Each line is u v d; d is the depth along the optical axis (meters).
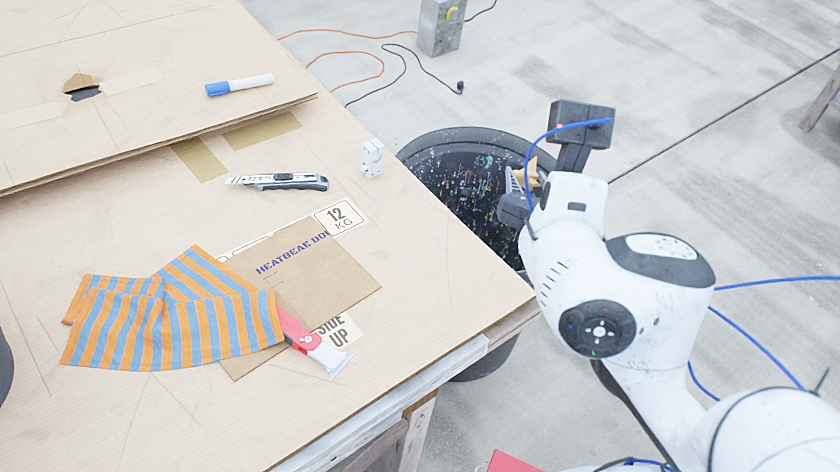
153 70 1.466
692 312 0.687
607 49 3.461
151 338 1.088
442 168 2.038
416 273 1.247
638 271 0.676
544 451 2.013
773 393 0.521
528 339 2.264
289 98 1.452
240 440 1.009
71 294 1.143
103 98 1.392
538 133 2.969
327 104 1.535
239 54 1.536
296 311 1.162
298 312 1.161
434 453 1.973
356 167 1.412
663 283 0.675
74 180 1.309
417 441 1.380
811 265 2.620
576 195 0.753
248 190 1.339
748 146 3.061
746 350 2.328
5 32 1.498
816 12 3.931
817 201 2.865
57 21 1.544
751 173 2.940
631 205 2.734
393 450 1.406
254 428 1.023
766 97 3.325
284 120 1.484
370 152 1.340
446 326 1.176
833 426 0.487
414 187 1.392
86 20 1.558
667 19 3.714
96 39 1.516
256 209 1.308
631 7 3.759
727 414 0.526
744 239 2.675
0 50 1.456
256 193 1.336
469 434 2.023
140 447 0.988
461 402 2.088
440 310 1.198
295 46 3.201
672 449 0.624
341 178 1.387
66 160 1.264
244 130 1.450
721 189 2.853
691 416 0.661
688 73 3.393
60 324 1.104
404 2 3.553
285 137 1.450
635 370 0.722
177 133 1.347
